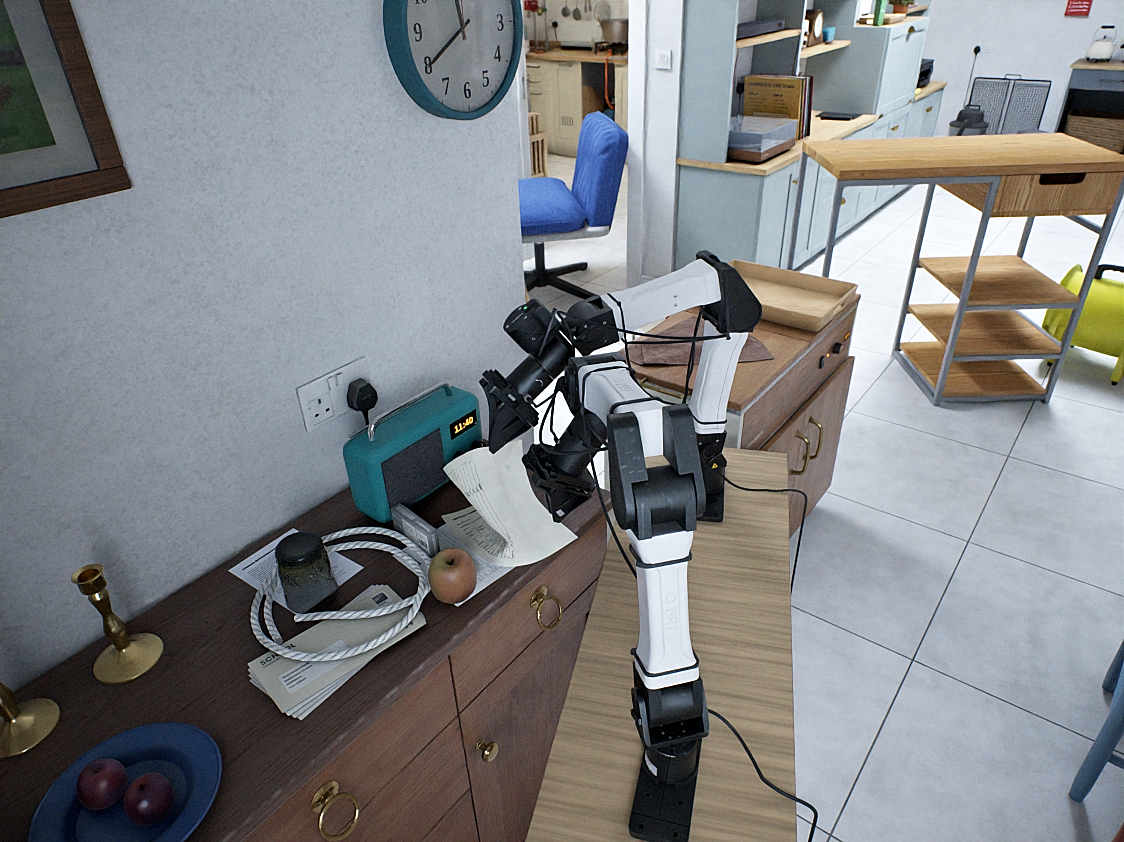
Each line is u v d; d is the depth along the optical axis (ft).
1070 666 6.602
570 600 4.432
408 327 4.628
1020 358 9.985
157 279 3.338
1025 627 6.994
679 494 2.628
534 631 4.195
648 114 12.665
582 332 3.795
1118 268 10.491
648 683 2.850
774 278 7.566
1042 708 6.251
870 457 9.405
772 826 2.903
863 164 8.912
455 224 4.682
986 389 10.317
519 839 4.943
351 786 3.295
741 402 5.627
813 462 7.552
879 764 5.872
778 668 3.541
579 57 22.125
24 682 3.407
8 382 2.996
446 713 3.729
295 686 3.263
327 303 4.098
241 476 3.994
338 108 3.795
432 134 4.323
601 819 2.949
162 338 3.435
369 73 3.876
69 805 2.806
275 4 3.386
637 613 3.867
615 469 2.653
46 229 2.942
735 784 3.055
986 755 5.907
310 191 3.810
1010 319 10.733
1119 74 19.192
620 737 3.256
